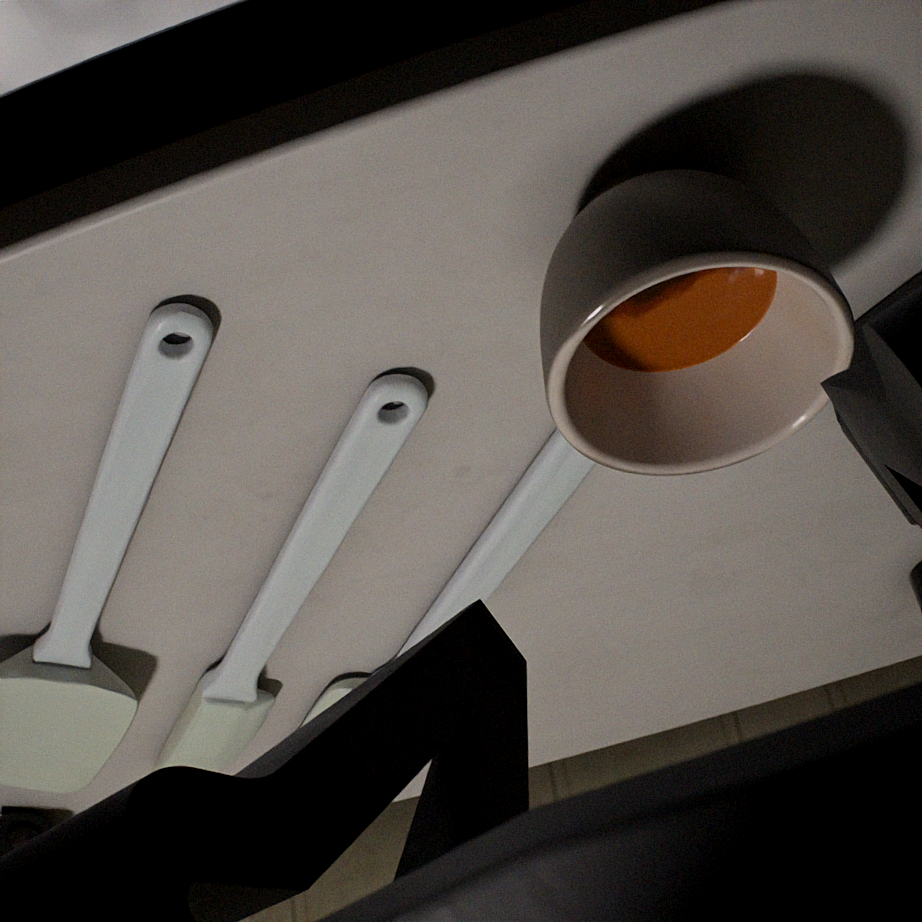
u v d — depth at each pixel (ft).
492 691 0.498
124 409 1.174
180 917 0.308
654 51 0.986
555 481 1.344
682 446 1.096
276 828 0.355
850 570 1.603
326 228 1.079
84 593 1.370
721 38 0.983
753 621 1.662
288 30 2.623
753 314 1.087
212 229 1.062
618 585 1.551
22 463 1.245
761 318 1.088
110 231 1.048
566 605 1.568
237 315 1.139
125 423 1.185
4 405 1.182
